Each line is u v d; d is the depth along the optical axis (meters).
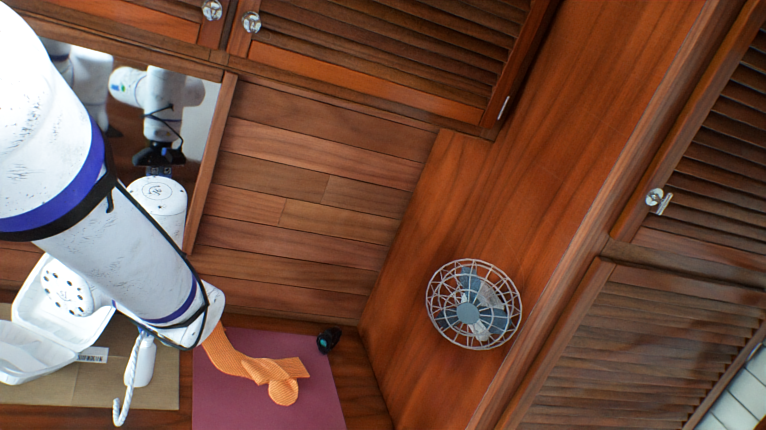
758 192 1.025
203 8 0.936
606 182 0.959
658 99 0.893
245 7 0.976
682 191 0.984
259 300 1.623
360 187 1.534
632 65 0.952
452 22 1.095
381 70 1.105
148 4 0.935
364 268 1.670
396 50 1.089
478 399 1.165
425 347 1.385
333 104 1.399
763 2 0.825
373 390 1.539
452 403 1.244
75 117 0.446
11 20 0.380
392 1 1.044
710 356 1.246
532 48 1.185
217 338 1.490
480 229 1.264
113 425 1.173
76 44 1.163
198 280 0.734
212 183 1.413
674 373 1.236
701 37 0.850
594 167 0.989
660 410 1.288
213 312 0.905
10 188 0.414
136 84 1.241
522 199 1.150
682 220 1.006
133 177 1.339
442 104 1.169
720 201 1.024
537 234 1.091
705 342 1.222
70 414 1.160
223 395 1.338
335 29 1.039
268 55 1.026
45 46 1.158
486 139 1.264
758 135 0.965
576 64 1.076
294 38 1.035
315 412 1.392
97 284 0.650
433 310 1.381
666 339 1.174
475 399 1.174
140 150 1.313
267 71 1.059
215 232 1.480
